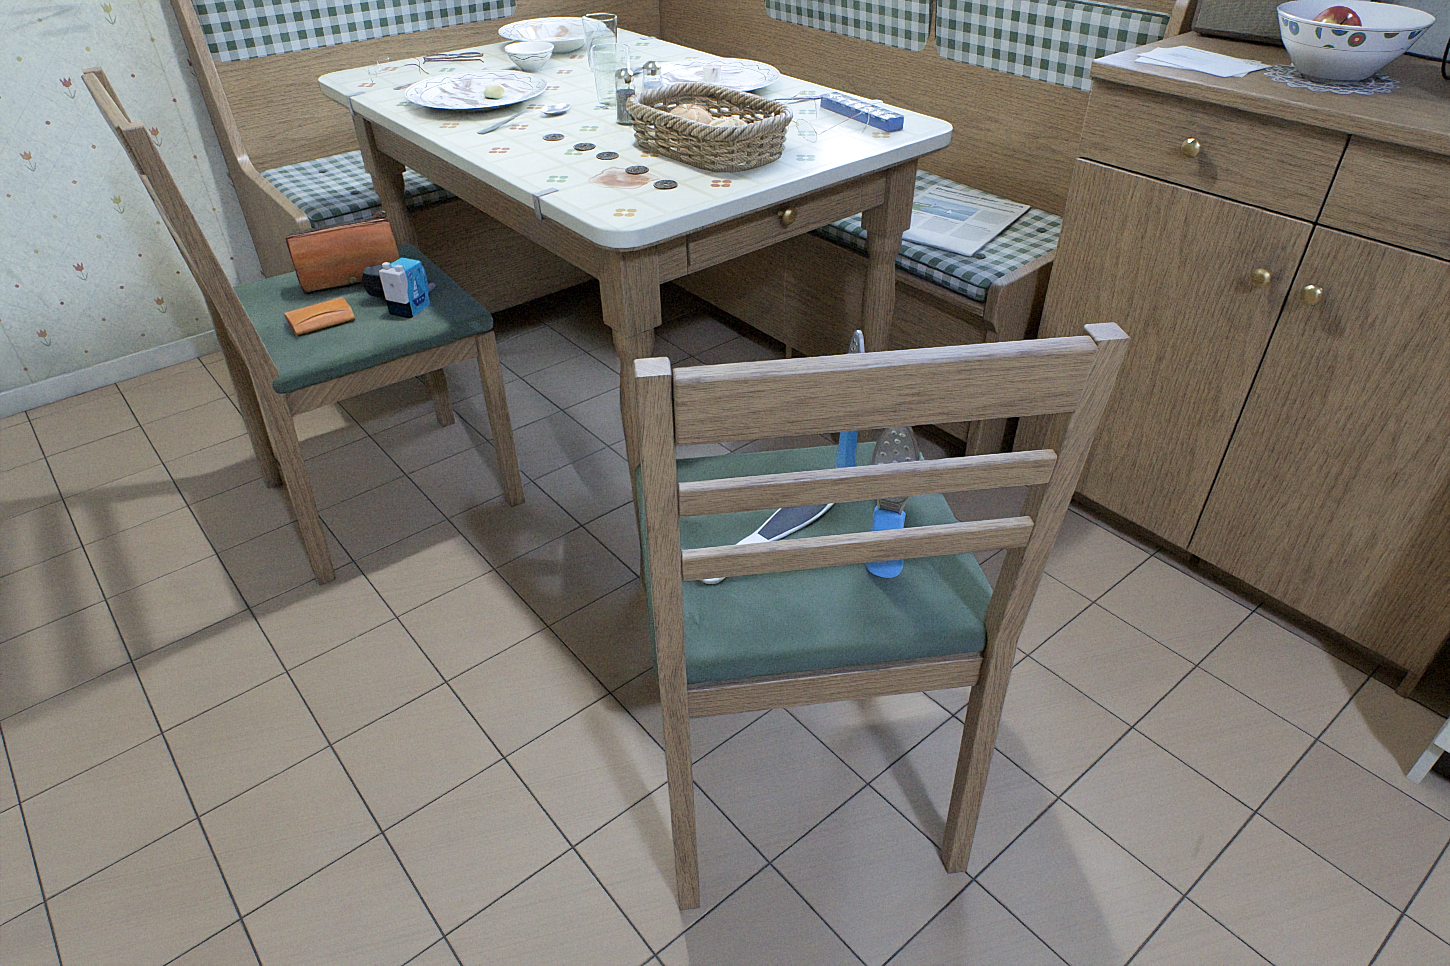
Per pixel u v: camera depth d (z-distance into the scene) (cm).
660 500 81.6
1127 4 179.3
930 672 108.4
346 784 143.2
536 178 139.3
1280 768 143.6
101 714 154.5
